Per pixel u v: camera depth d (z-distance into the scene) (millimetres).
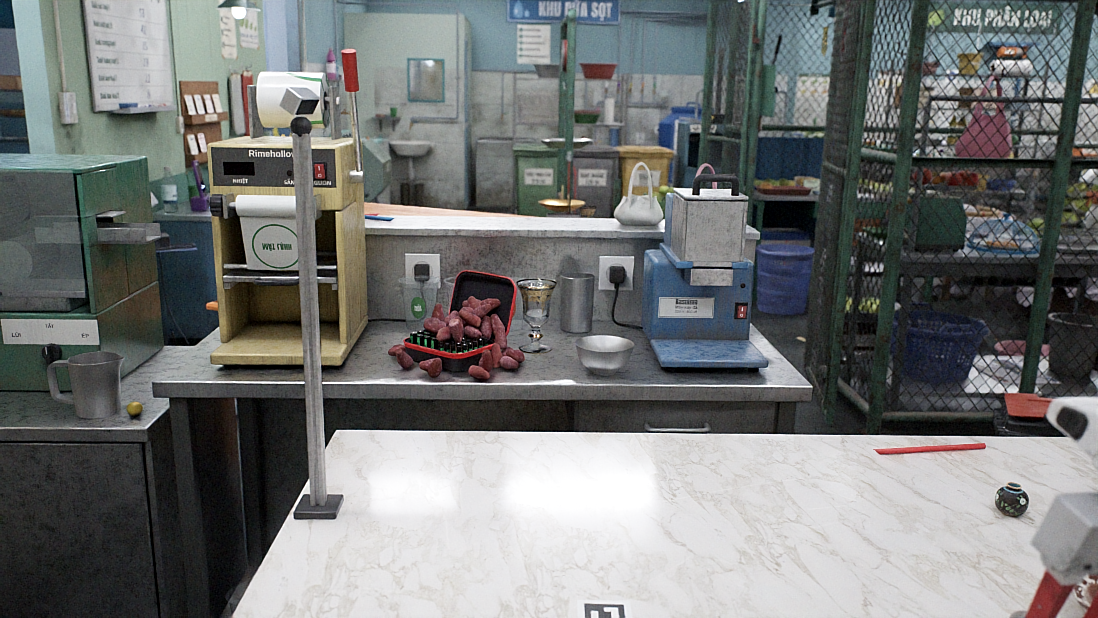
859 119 3629
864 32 3560
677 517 1322
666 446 1583
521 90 11406
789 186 6468
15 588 1863
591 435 1627
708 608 1092
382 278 2223
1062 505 716
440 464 1491
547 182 8523
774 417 1840
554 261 2227
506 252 2217
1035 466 1528
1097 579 1046
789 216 6978
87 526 1834
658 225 2267
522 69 11309
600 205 8603
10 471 1800
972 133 3748
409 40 9772
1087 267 3890
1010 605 1111
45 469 1801
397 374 1816
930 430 4034
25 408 1876
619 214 2251
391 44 9777
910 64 3573
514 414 2321
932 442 1624
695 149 8956
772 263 6585
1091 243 4189
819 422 4105
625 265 2225
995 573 1184
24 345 1948
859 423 4102
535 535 1262
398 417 2313
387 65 9829
